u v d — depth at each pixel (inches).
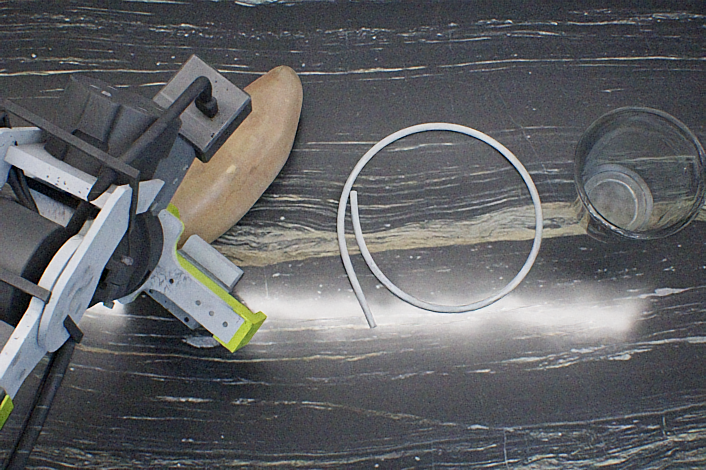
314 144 33.18
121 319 31.93
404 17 34.10
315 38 33.87
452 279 32.48
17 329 20.32
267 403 31.58
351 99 33.50
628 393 31.95
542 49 34.04
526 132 33.47
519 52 33.99
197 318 27.22
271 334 31.99
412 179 33.06
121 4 33.92
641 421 31.79
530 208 32.99
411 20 34.09
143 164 23.48
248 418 31.48
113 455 31.13
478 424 31.64
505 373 31.97
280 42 33.81
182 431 31.34
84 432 31.23
